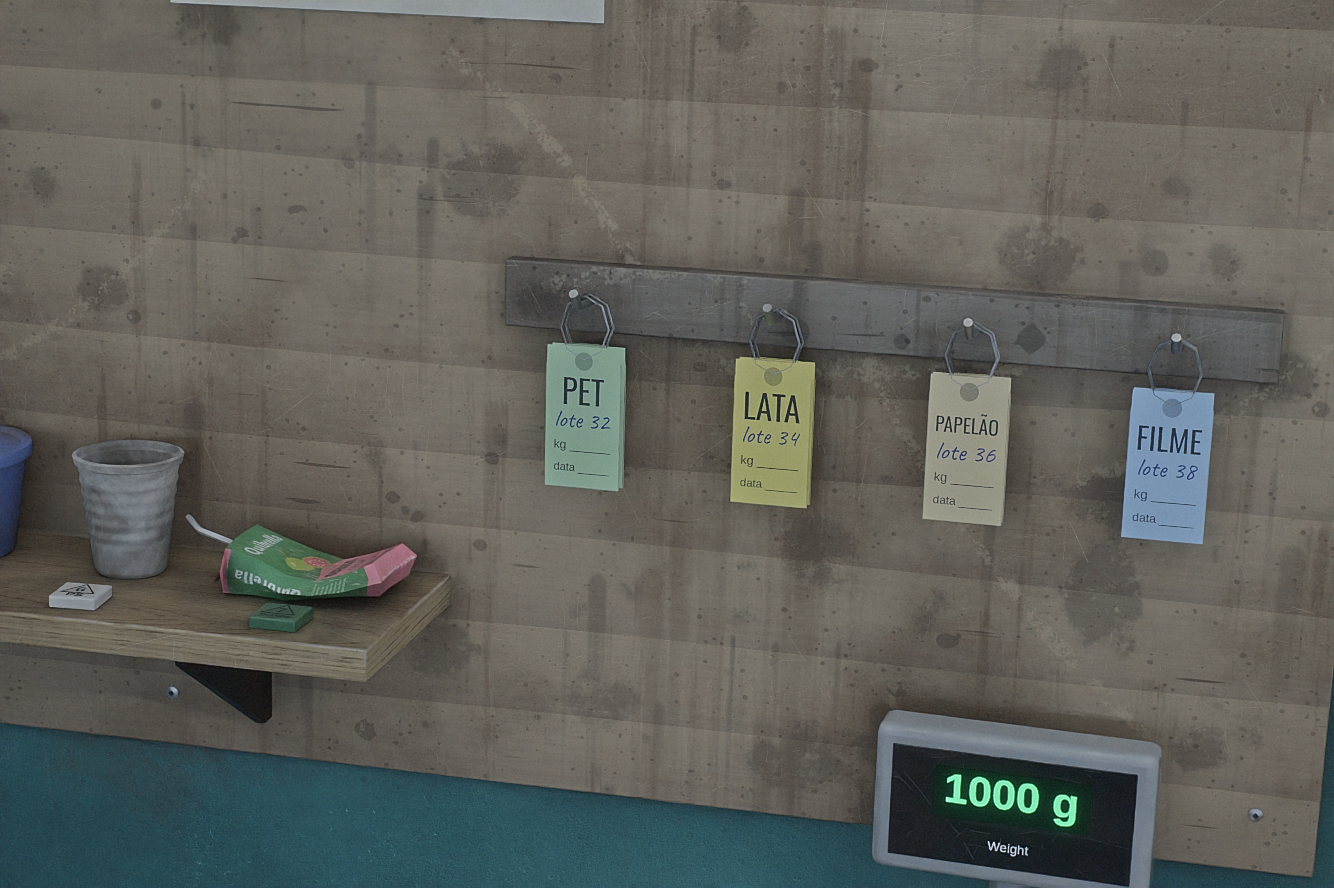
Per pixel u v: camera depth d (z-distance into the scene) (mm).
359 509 1734
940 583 1649
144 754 1848
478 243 1669
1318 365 1558
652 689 1714
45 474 1785
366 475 1727
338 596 1646
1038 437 1610
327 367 1715
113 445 1728
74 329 1753
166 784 1850
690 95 1612
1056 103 1558
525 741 1746
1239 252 1554
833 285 1601
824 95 1591
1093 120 1556
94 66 1703
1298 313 1554
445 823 1803
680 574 1690
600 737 1732
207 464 1753
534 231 1657
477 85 1643
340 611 1641
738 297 1618
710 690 1704
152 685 1805
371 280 1693
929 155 1585
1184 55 1534
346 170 1678
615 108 1625
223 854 1852
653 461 1675
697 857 1763
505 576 1720
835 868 1740
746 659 1693
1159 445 1549
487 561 1721
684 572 1689
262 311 1717
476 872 1807
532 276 1647
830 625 1673
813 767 1700
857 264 1612
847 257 1612
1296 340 1558
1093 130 1557
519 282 1650
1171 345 1512
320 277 1701
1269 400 1570
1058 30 1548
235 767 1833
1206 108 1538
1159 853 1657
